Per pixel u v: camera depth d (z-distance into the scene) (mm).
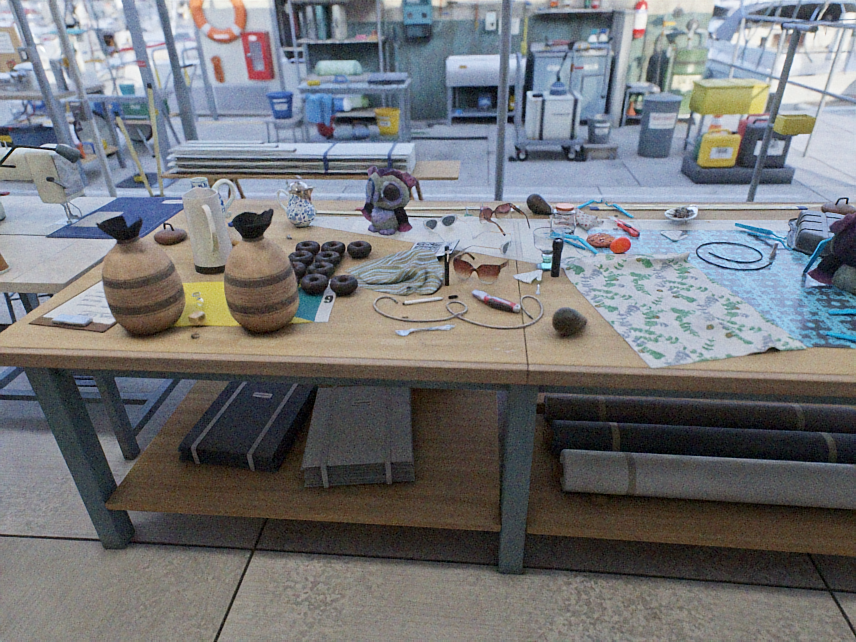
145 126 6209
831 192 4758
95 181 5578
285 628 1603
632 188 5005
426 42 7500
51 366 1414
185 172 3452
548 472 1800
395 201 1972
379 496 1730
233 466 1847
